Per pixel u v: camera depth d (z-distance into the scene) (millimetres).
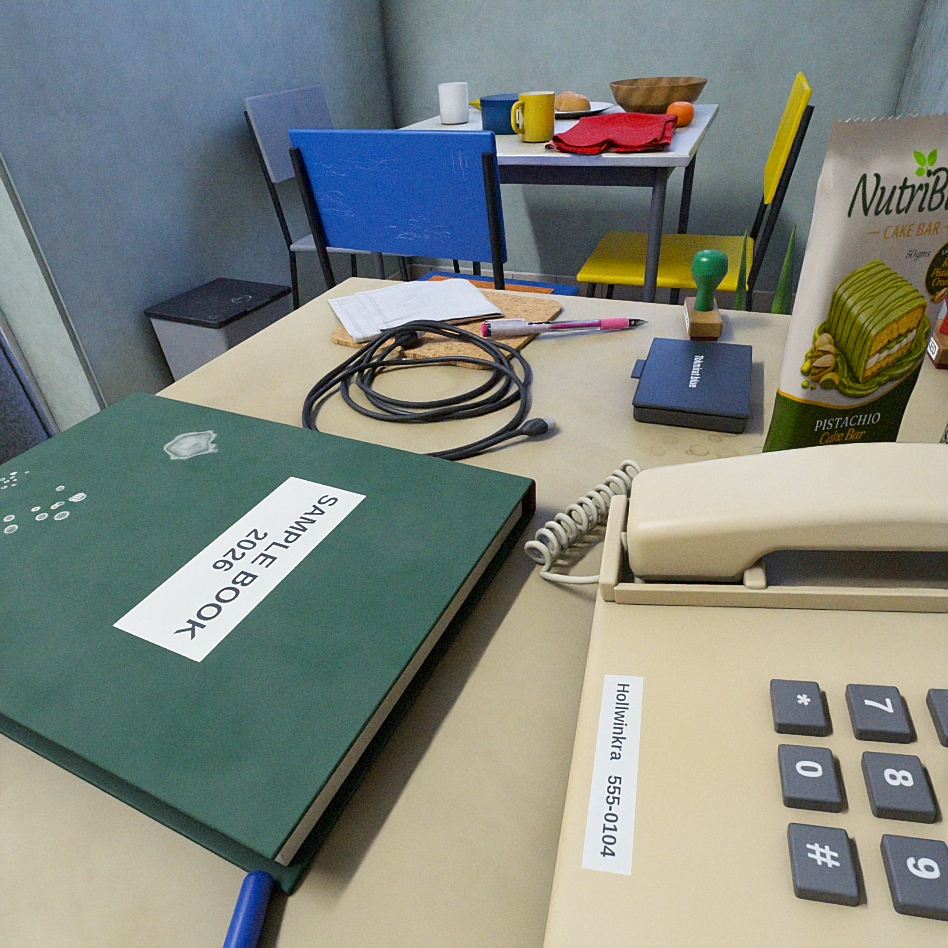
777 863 182
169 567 313
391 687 251
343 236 1260
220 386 529
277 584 299
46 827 238
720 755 211
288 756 228
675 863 187
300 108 1963
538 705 269
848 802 191
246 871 220
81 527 342
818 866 174
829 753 199
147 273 1675
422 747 256
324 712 242
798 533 243
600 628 266
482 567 328
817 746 207
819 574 266
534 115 1421
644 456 415
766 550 252
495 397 482
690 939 171
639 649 253
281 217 1919
